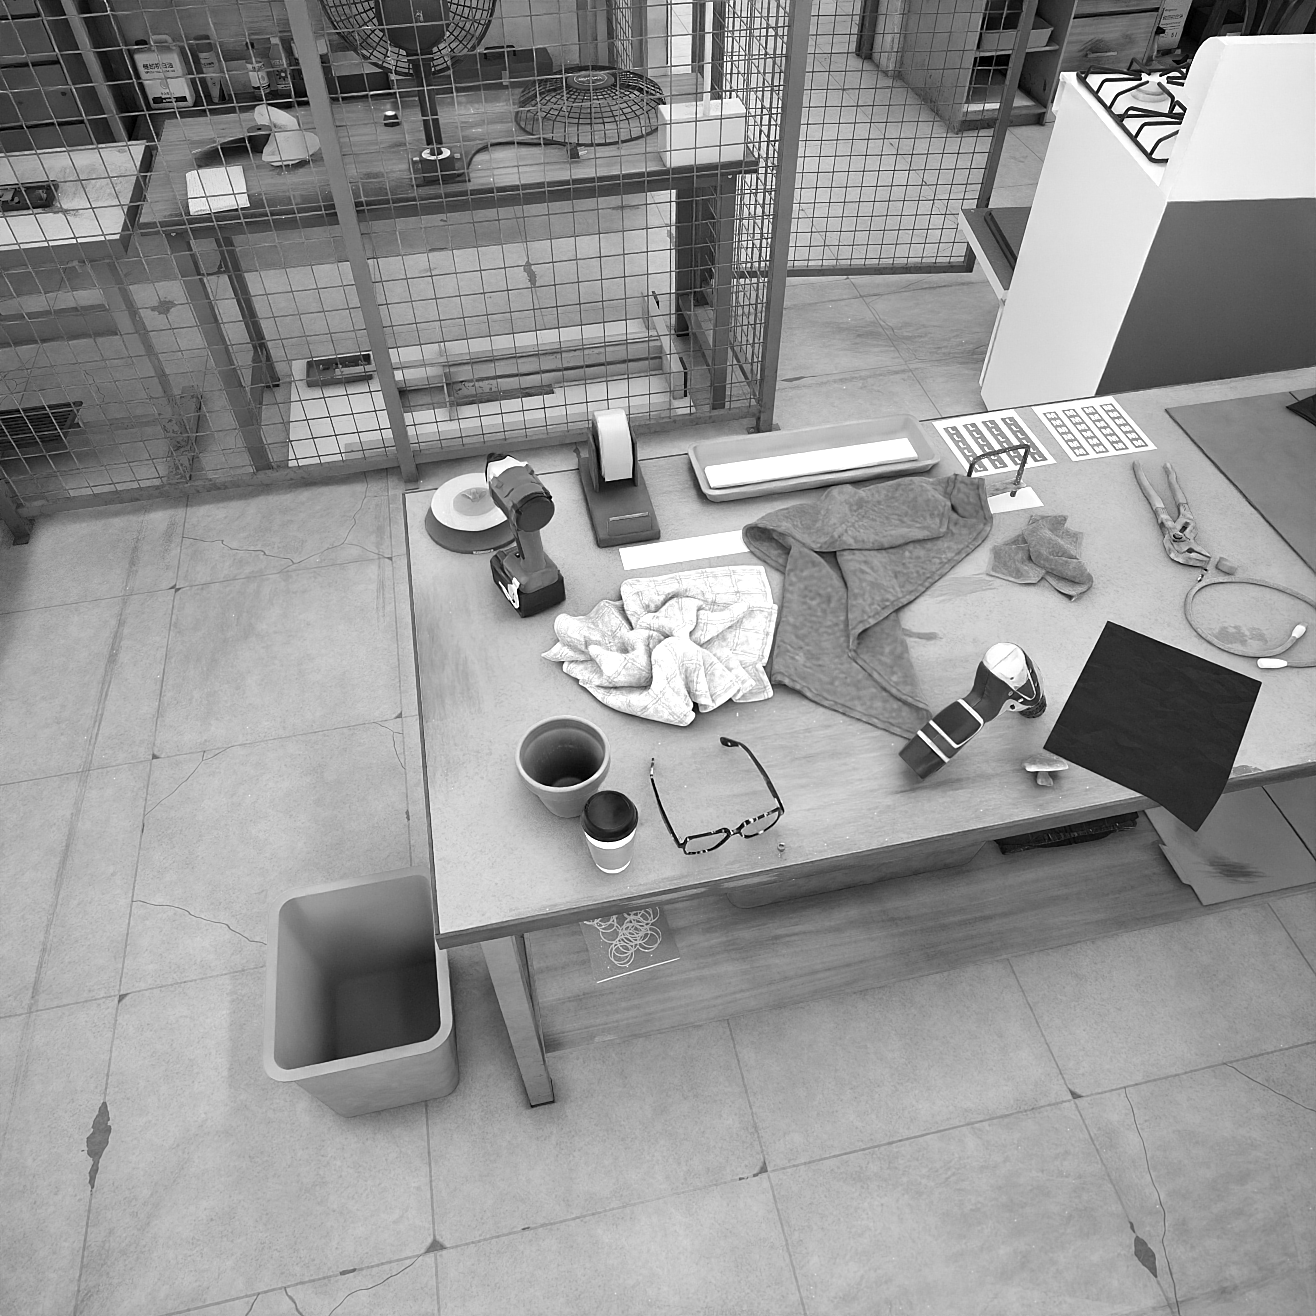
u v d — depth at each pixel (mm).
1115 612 1497
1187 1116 1754
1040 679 1283
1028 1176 1694
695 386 3201
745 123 2361
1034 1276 1599
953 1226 1646
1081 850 1849
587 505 1666
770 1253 1623
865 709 1376
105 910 2027
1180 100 2352
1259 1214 1654
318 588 2621
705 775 1313
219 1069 1820
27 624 2546
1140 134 2230
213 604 2586
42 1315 1575
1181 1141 1728
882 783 1302
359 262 2395
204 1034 1862
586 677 1402
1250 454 1731
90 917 2017
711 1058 1826
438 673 1430
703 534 1617
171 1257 1626
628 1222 1654
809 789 1297
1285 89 1882
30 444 2836
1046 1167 1703
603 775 1207
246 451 2727
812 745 1343
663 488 1692
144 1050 1843
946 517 1613
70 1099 1788
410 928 1849
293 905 1723
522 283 3628
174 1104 1781
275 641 2501
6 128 3739
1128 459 1733
